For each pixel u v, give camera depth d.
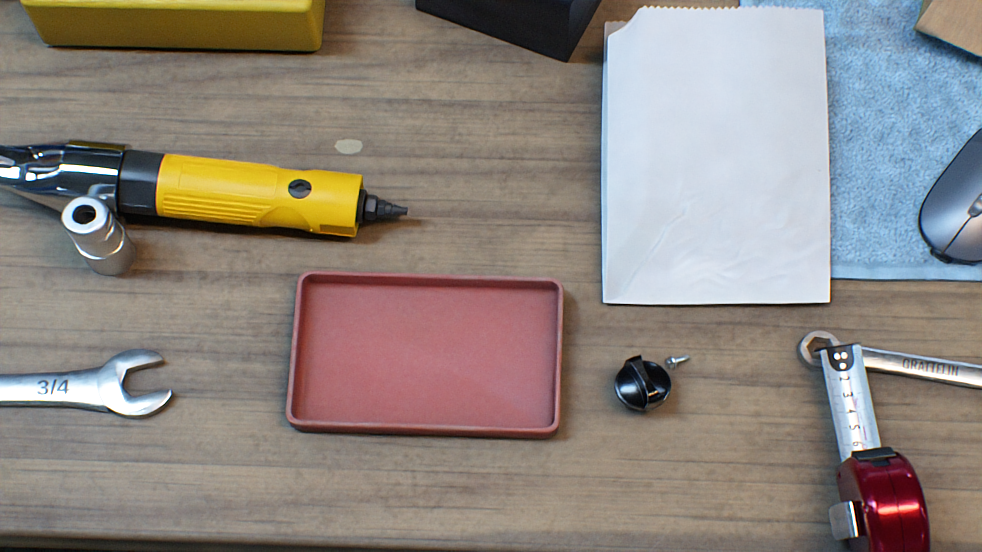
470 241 1.047
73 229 0.979
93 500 0.994
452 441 1.002
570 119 1.075
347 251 1.046
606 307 1.029
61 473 1.000
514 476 0.993
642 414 1.005
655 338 1.021
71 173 1.011
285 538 0.983
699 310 1.027
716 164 1.029
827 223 1.025
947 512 0.980
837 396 0.988
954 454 0.992
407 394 1.009
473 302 1.029
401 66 1.091
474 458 0.998
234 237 1.051
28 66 1.097
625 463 0.994
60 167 1.011
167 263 1.046
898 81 1.074
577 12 1.043
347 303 1.031
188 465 1.000
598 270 1.038
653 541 0.978
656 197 1.024
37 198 1.024
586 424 1.003
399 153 1.069
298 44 1.079
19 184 1.023
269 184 1.016
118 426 1.010
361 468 0.997
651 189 1.024
